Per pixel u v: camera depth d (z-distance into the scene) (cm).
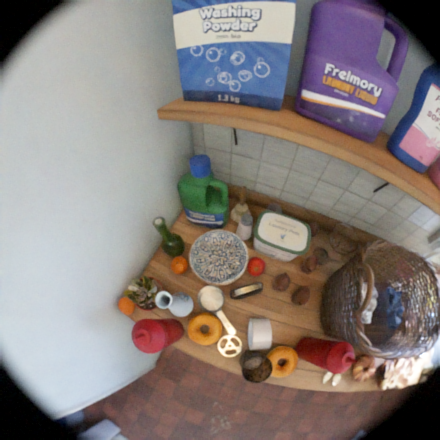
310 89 18.4
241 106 24.2
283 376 29.9
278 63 16.7
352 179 39.7
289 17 10.3
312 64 15.3
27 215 14.5
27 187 13.7
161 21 19.2
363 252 31.8
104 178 28.4
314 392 70.7
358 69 11.6
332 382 27.2
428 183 14.7
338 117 18.8
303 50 21.4
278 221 50.8
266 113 22.5
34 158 13.5
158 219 41.5
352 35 8.4
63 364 19.8
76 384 22.1
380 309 37.6
